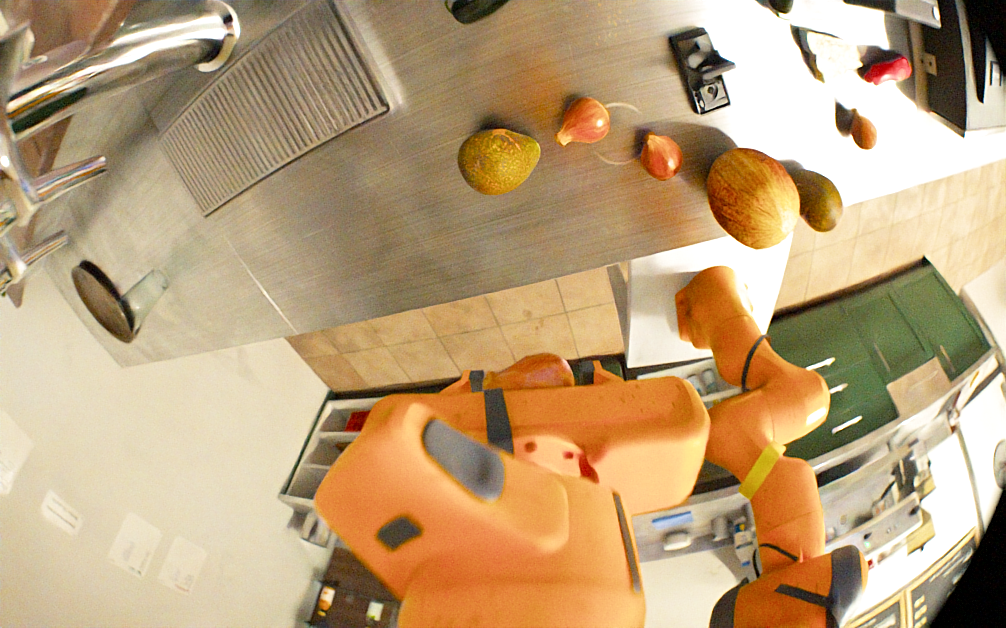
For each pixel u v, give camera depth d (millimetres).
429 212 503
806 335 1208
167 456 1347
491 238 510
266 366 2101
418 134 438
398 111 423
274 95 405
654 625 1019
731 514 1059
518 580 80
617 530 100
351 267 590
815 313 1246
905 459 593
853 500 687
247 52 380
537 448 162
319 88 393
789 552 237
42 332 920
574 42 333
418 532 100
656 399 183
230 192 510
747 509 955
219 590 1254
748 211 289
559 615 68
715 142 356
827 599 119
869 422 726
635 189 422
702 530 1197
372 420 215
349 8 348
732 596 237
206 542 1336
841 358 1004
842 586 116
